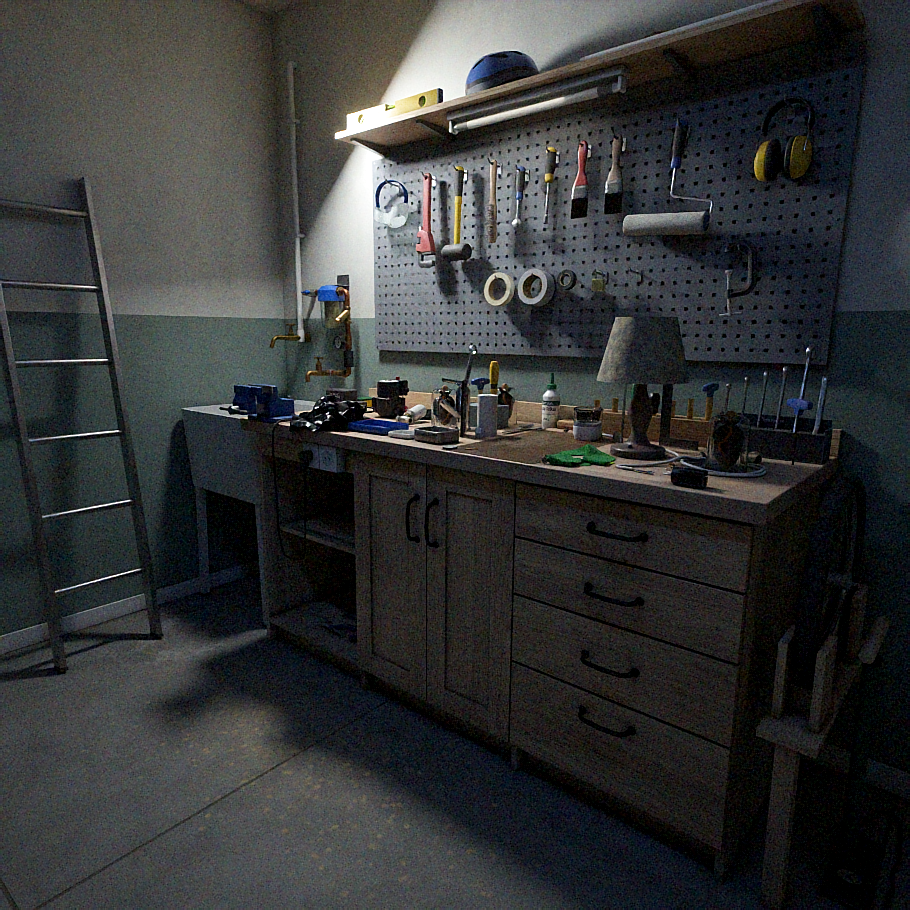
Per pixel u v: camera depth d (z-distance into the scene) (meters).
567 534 1.557
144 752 1.871
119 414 2.479
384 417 2.398
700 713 1.402
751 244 1.717
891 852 1.541
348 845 1.538
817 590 1.286
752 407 1.831
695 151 1.814
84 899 1.396
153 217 2.648
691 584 1.374
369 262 2.739
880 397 1.633
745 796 1.515
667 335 1.568
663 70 1.798
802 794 1.725
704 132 1.793
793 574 1.613
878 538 1.679
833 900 1.406
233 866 1.478
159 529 2.833
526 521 1.630
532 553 1.632
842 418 1.693
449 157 2.365
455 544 1.811
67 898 1.399
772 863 1.367
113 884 1.433
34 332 2.382
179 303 2.773
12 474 2.387
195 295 2.821
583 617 1.561
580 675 1.590
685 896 1.411
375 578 2.056
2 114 2.233
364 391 2.873
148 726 1.992
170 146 2.664
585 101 2.024
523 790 1.724
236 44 2.823
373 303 2.758
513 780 1.762
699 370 1.911
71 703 2.114
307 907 1.375
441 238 2.441
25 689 2.196
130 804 1.669
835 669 1.572
